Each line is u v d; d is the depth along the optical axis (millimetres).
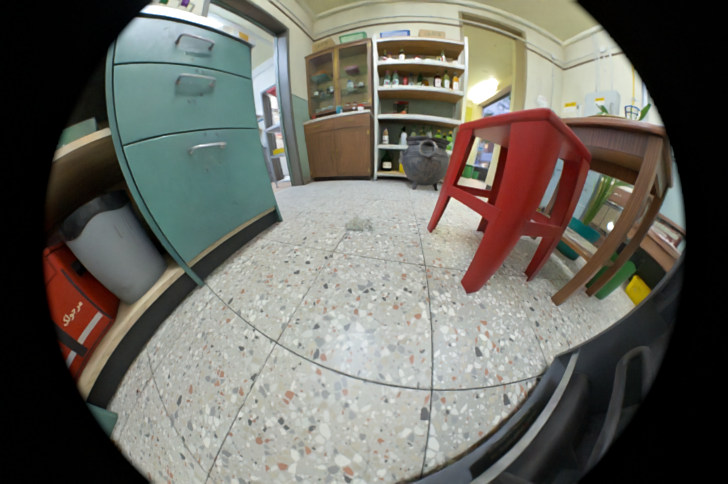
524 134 100
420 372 150
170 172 126
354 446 65
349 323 232
